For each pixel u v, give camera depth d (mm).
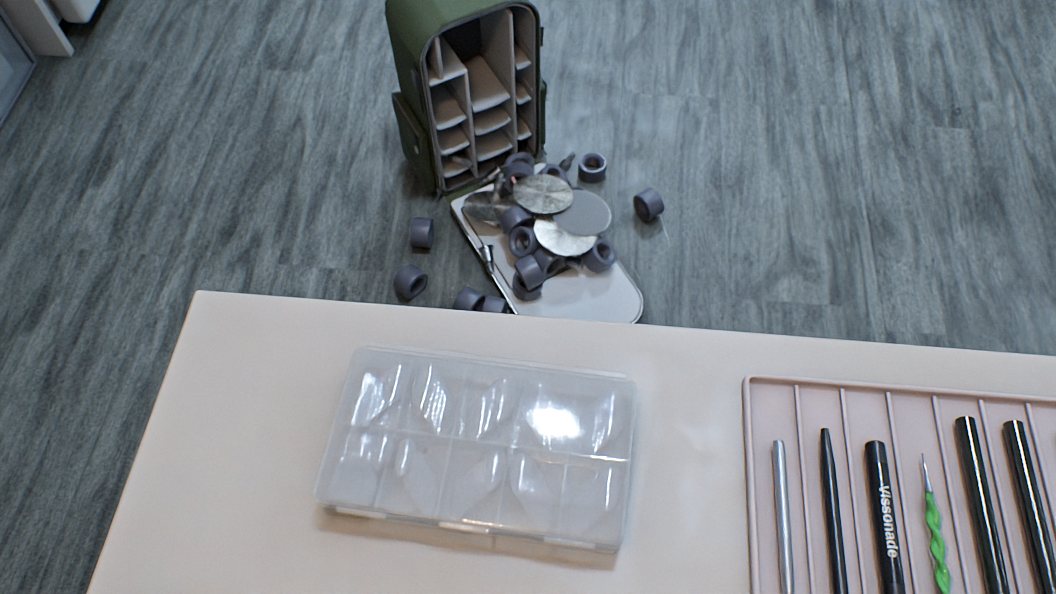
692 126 1553
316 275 1383
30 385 1279
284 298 475
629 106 1580
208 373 450
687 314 1340
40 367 1295
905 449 422
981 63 1636
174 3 1738
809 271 1383
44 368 1294
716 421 434
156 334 1325
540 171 1419
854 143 1528
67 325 1335
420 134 1329
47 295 1364
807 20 1703
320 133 1547
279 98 1595
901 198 1462
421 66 1196
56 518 1171
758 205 1455
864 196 1463
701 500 412
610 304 1332
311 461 423
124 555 399
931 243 1411
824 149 1522
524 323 465
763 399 437
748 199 1462
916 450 422
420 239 1375
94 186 1483
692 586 390
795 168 1499
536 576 393
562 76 1623
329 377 448
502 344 458
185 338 461
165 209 1456
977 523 395
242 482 418
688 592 389
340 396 442
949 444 424
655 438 429
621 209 1452
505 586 391
